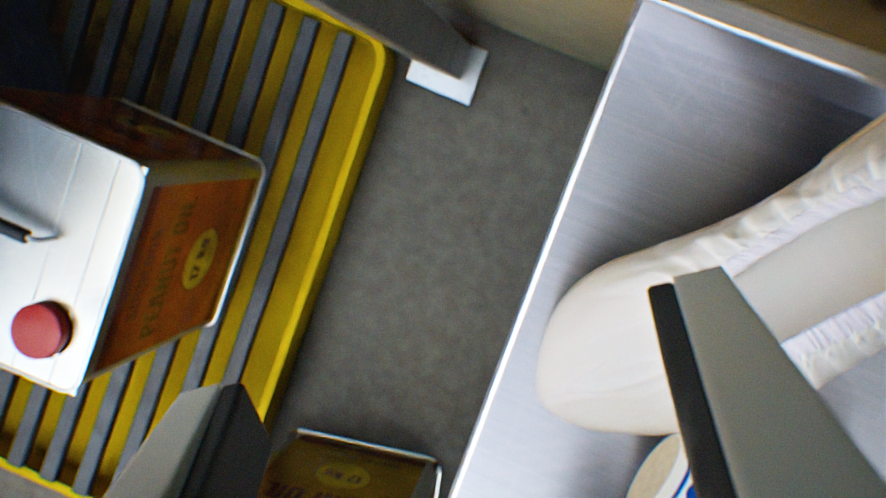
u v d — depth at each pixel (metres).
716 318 0.060
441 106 1.310
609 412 0.414
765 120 0.426
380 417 1.368
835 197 0.324
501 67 1.292
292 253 1.349
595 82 1.275
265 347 1.370
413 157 1.323
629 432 0.422
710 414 0.055
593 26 0.874
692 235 0.385
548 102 1.287
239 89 1.337
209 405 0.071
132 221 0.926
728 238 0.349
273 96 1.330
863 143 0.333
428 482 1.283
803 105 0.423
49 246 0.943
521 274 1.316
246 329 1.291
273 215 1.348
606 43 0.962
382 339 1.356
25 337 0.938
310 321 1.370
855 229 0.357
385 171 1.331
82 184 0.932
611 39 0.915
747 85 0.426
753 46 0.357
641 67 0.432
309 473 1.231
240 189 1.194
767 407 0.051
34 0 1.281
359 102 1.313
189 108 1.351
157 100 1.357
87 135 0.956
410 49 0.915
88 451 1.343
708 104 0.429
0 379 1.352
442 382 1.349
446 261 1.330
